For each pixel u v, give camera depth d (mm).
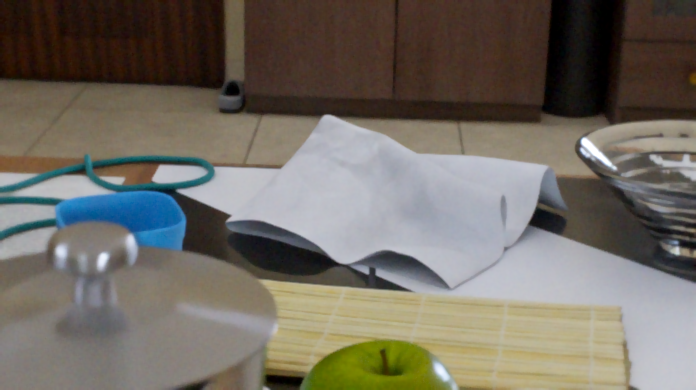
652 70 3802
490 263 889
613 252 920
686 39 3769
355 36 3834
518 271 883
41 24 4218
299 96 3901
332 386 580
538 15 3793
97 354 327
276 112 3983
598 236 949
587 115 4020
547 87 4032
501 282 864
